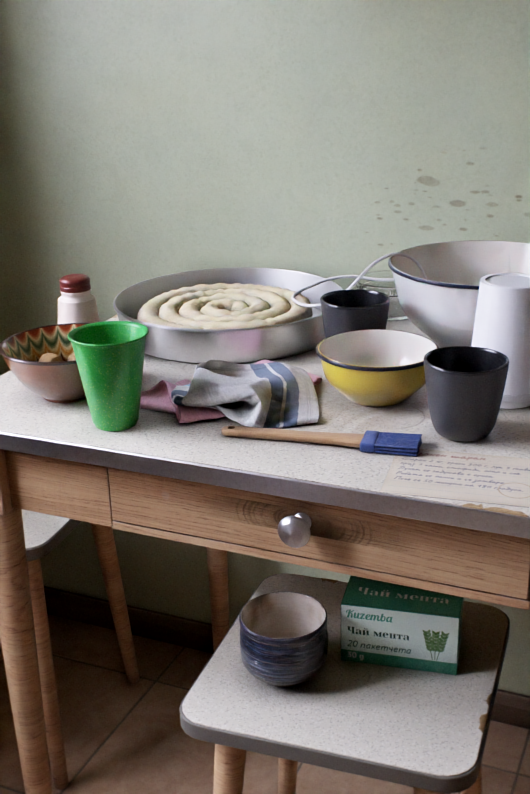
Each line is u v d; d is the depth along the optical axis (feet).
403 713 3.643
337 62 4.912
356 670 3.884
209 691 3.788
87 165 5.659
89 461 3.514
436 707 3.670
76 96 5.537
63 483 3.770
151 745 5.691
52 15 5.427
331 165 5.102
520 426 3.553
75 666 6.391
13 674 4.191
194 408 3.670
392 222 5.079
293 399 3.776
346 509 3.315
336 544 3.377
